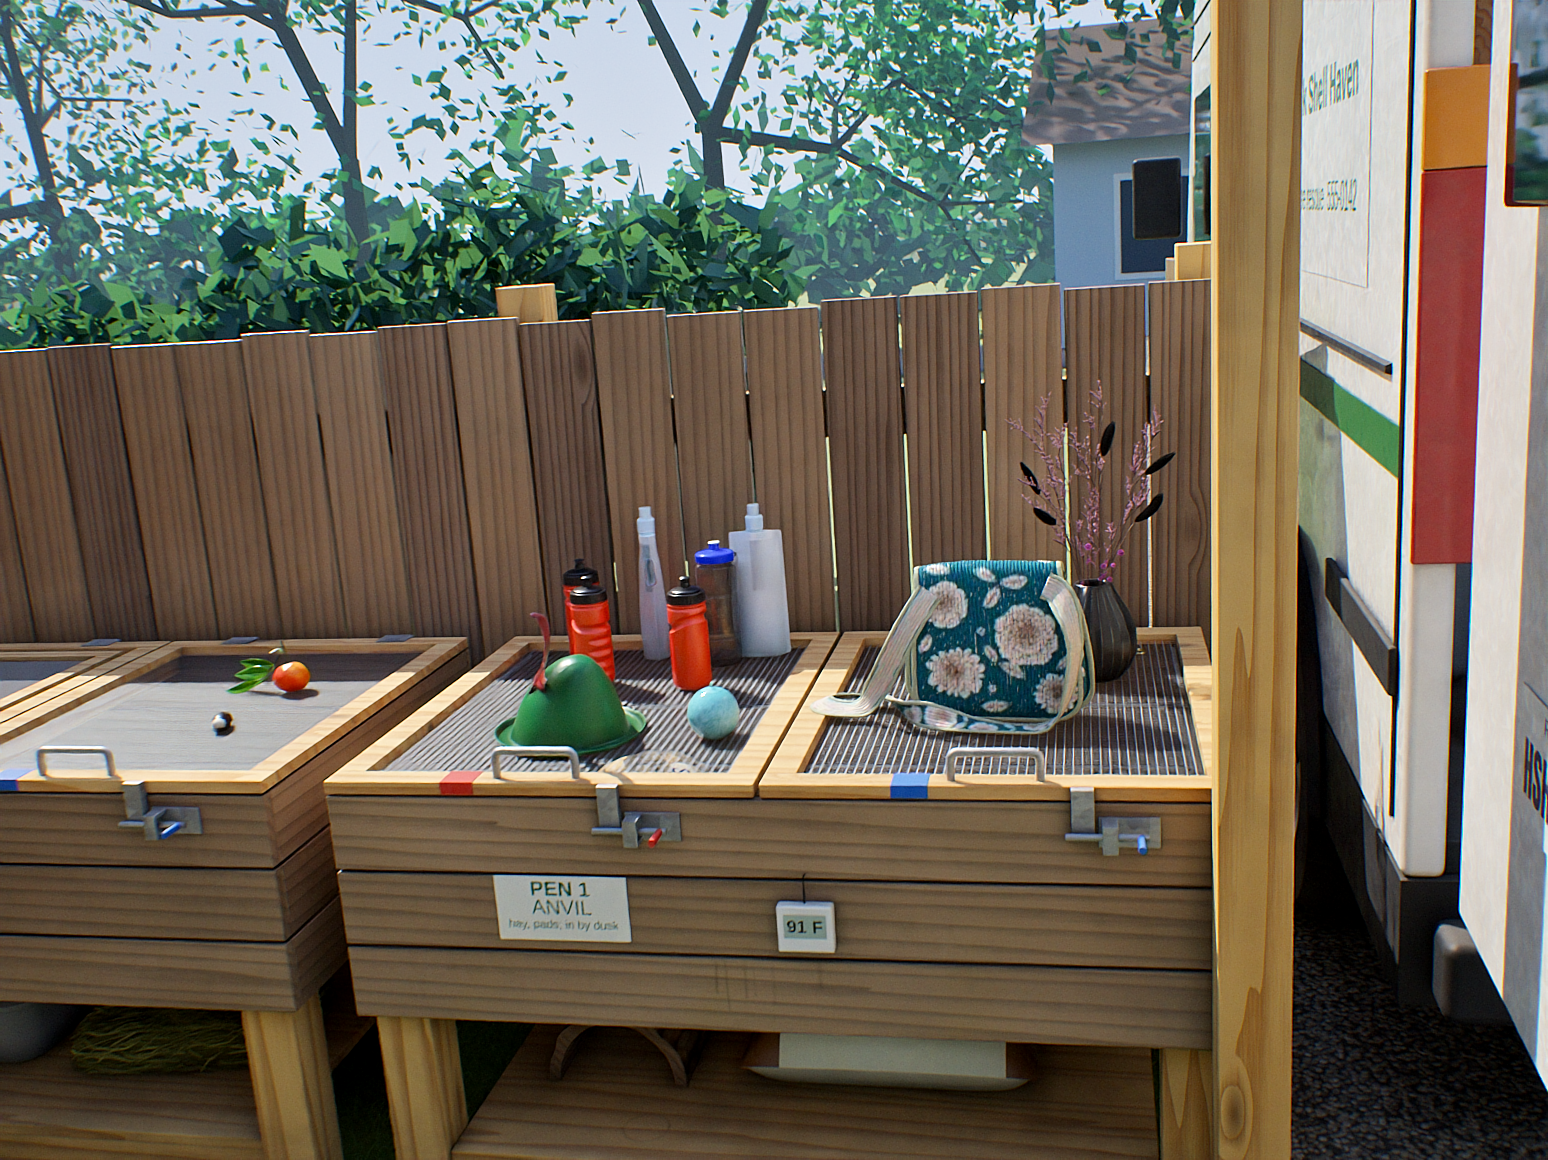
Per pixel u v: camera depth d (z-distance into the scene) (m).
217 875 2.304
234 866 2.295
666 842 2.143
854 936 2.121
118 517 3.147
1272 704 1.820
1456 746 2.448
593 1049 2.645
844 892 2.108
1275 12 1.642
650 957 2.193
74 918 2.375
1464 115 1.853
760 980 2.166
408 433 2.977
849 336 2.764
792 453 2.836
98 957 2.384
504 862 2.202
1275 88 1.660
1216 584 1.814
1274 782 1.842
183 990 2.367
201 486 3.092
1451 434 1.942
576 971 2.221
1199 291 2.628
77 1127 2.514
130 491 3.127
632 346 2.847
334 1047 2.713
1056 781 2.029
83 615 3.219
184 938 2.356
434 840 2.216
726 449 2.859
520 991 2.248
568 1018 2.243
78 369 3.084
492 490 2.971
